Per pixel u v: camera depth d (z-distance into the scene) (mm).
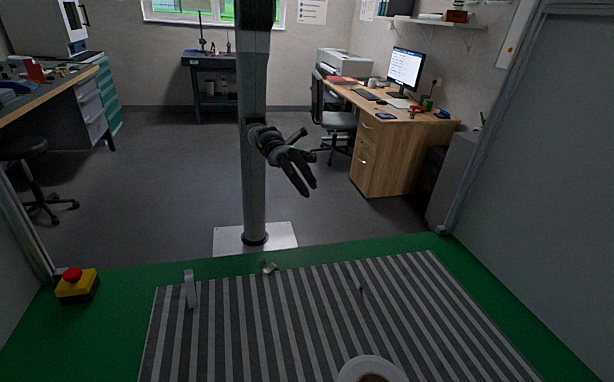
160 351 661
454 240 1075
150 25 3741
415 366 675
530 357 714
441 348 716
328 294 828
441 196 2156
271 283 846
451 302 836
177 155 3166
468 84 2386
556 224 749
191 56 3516
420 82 2953
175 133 3675
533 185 798
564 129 716
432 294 855
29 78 2092
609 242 646
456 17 2178
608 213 644
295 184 652
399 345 715
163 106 4279
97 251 1915
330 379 637
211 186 2687
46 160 2869
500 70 2106
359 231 2289
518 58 783
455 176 2010
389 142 2398
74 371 615
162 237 2071
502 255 906
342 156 3455
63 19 2694
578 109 685
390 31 3392
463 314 804
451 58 2538
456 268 954
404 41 3154
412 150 2501
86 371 617
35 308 729
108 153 3088
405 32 3126
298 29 4188
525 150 813
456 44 2474
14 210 668
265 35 967
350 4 4183
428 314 796
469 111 2396
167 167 2927
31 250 736
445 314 800
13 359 626
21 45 2715
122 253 1916
